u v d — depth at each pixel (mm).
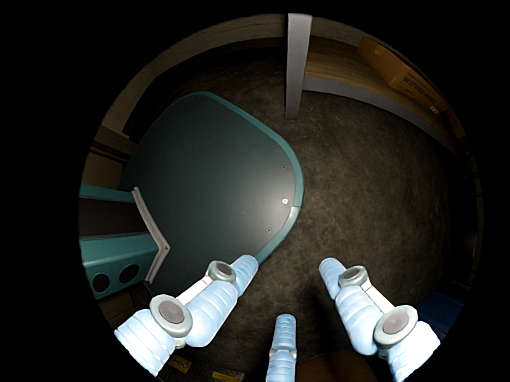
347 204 485
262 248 226
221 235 227
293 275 483
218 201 227
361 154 487
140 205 219
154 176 229
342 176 486
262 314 482
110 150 278
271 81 493
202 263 226
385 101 283
